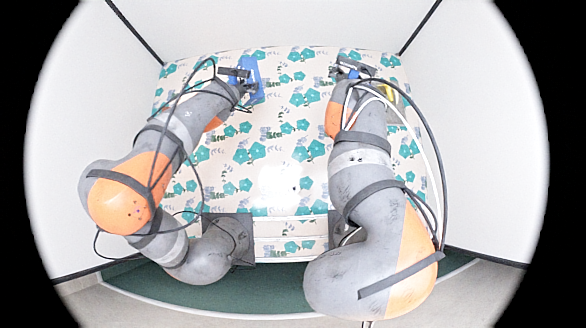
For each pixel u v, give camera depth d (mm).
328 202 1001
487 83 469
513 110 354
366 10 794
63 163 416
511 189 390
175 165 385
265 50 1135
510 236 358
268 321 712
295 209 997
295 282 1141
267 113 1070
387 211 260
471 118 614
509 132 394
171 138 367
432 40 758
